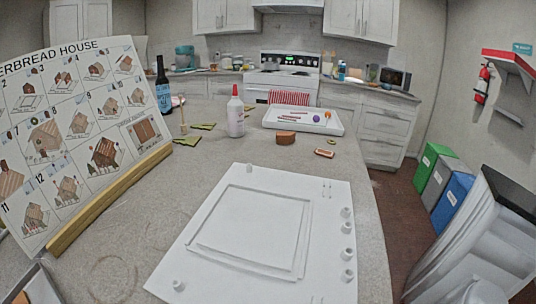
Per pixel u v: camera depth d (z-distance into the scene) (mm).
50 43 940
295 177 347
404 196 1604
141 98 385
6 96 104
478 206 450
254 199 288
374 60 1909
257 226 243
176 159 399
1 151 101
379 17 1421
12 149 120
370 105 1683
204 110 705
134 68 367
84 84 251
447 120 1561
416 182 1699
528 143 419
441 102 1678
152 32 2486
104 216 239
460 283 469
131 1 1965
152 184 321
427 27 1434
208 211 262
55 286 114
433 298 594
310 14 1873
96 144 275
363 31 1554
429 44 1530
